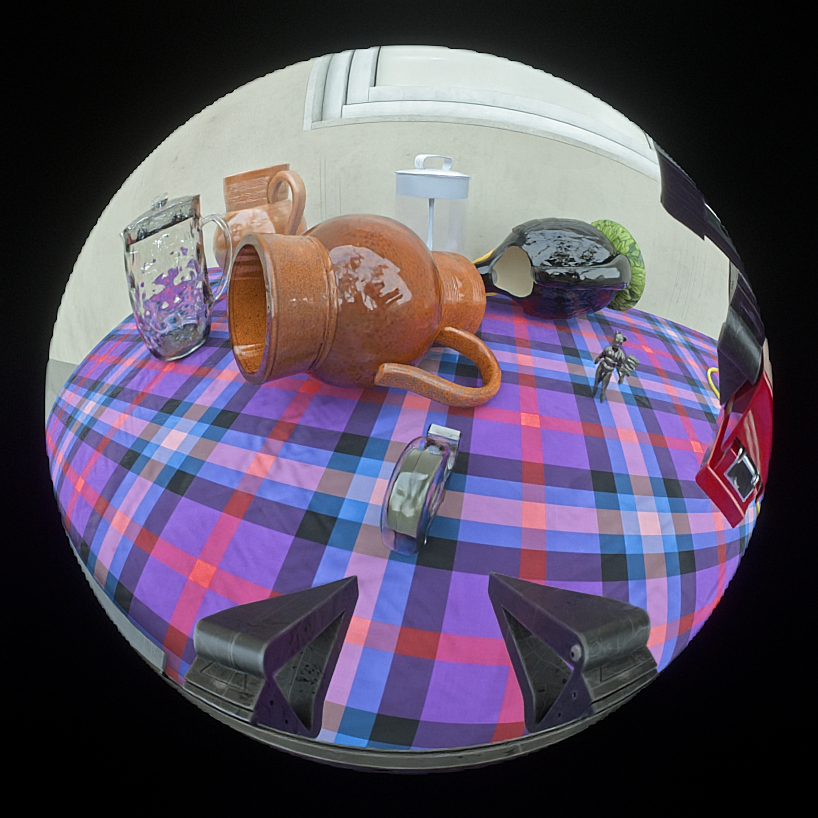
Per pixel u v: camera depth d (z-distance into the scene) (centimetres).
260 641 5.9
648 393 40.0
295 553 23.7
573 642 5.8
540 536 25.2
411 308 28.5
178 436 31.9
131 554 20.6
